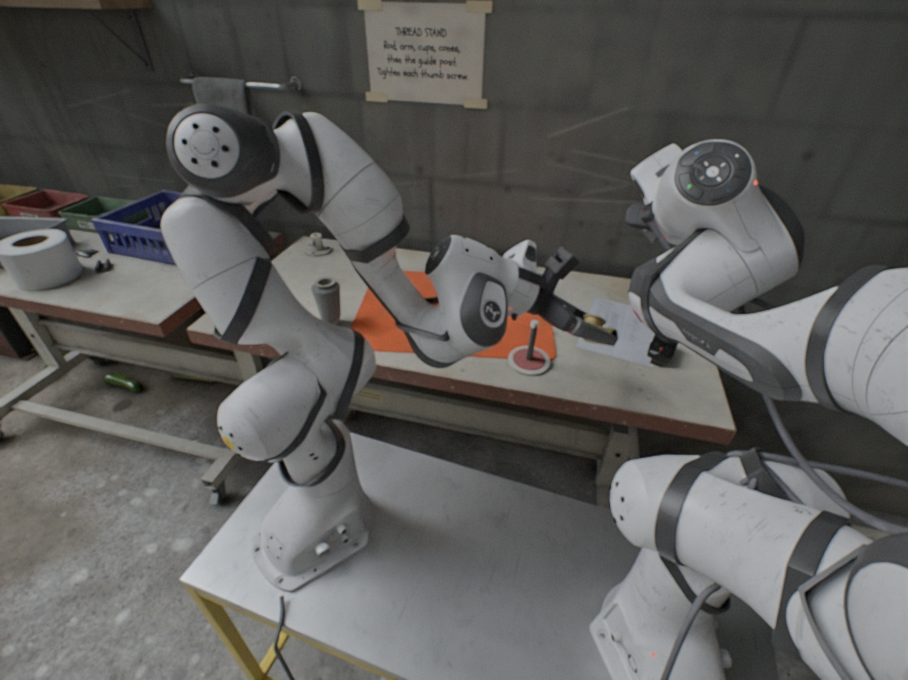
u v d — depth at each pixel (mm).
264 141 549
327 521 788
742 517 436
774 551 392
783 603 365
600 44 1050
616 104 1110
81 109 1497
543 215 1312
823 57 967
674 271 512
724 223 479
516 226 1351
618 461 1446
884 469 1512
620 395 937
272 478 962
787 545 387
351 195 597
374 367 745
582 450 1510
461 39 1113
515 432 1541
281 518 793
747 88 1029
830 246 1170
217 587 786
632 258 1318
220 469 1566
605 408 914
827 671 328
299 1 1155
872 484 1558
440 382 988
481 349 686
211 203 599
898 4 895
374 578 801
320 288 1047
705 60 1019
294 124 584
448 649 716
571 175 1230
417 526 880
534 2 1037
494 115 1193
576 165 1213
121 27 1308
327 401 664
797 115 1034
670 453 1707
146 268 1335
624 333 1109
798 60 980
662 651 631
